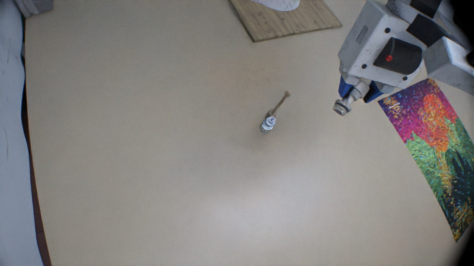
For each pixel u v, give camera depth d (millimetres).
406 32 226
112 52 528
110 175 428
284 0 616
